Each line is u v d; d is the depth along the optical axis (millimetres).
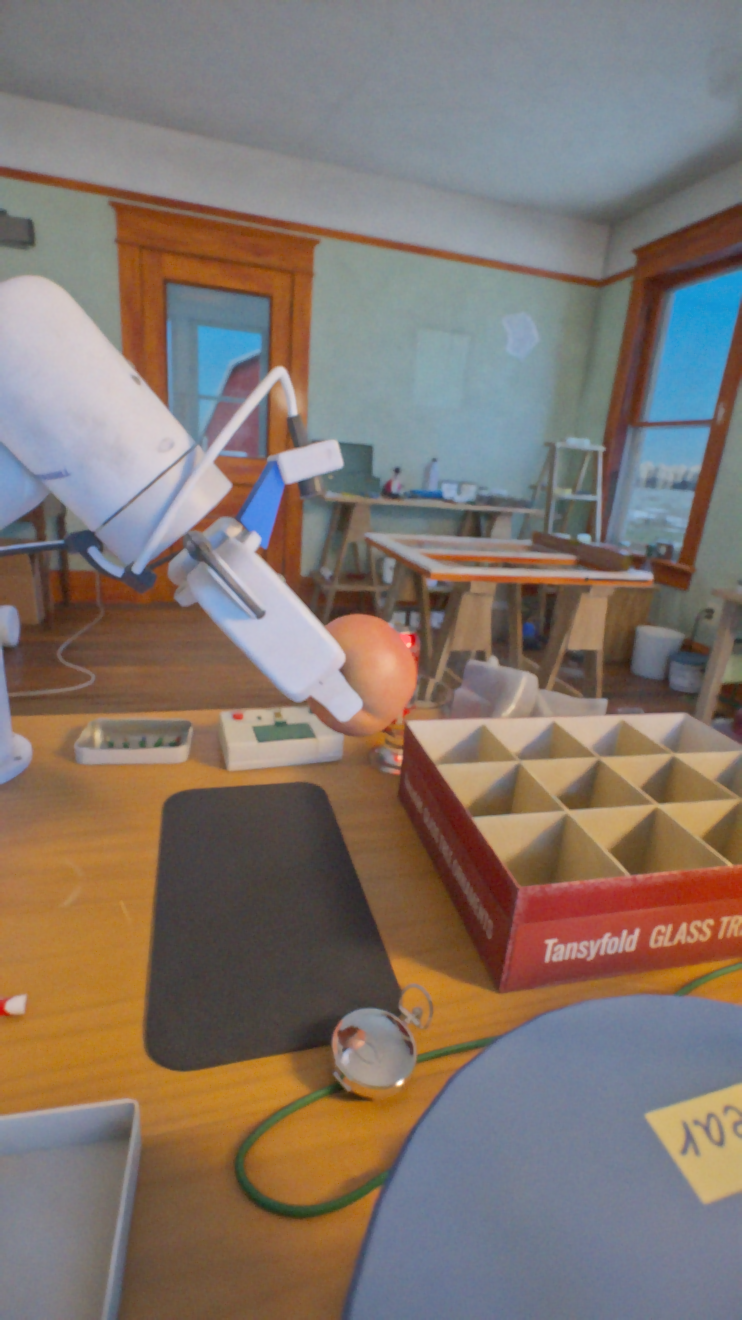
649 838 487
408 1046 334
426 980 396
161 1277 245
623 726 641
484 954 409
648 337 3856
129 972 383
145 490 311
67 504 317
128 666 2911
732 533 3175
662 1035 196
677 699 3093
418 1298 130
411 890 477
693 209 3394
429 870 503
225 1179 279
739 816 498
